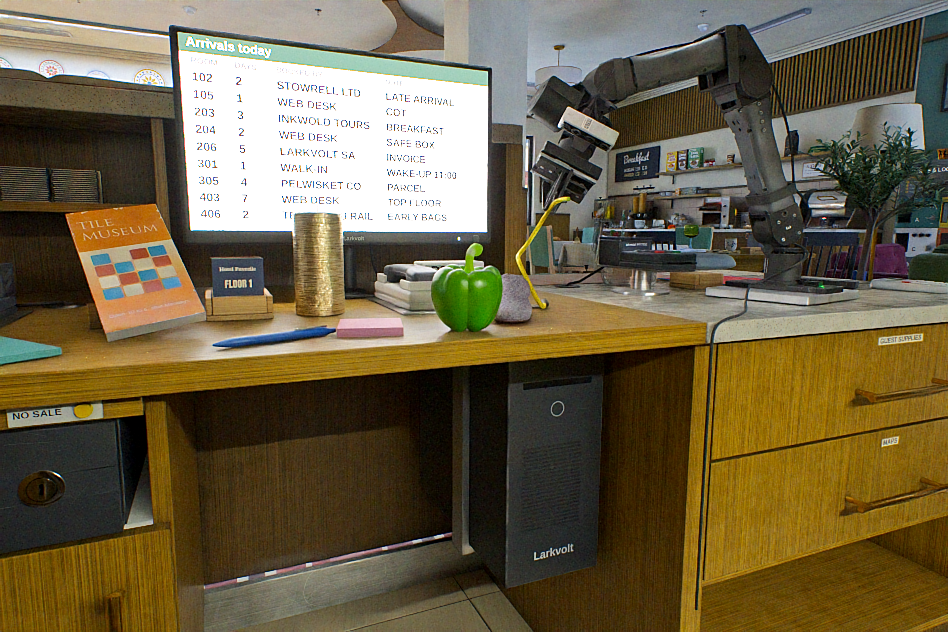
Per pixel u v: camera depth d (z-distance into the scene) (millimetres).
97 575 573
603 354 1001
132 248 730
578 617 1161
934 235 5331
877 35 5986
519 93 3739
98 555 571
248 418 1324
